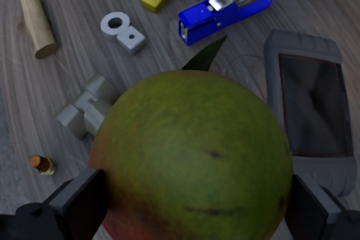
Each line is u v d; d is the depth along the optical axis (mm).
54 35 402
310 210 84
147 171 94
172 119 97
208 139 89
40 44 366
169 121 97
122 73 382
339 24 432
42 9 394
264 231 89
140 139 100
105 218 124
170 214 87
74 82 376
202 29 375
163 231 91
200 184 85
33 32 372
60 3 424
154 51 395
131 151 101
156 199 90
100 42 398
